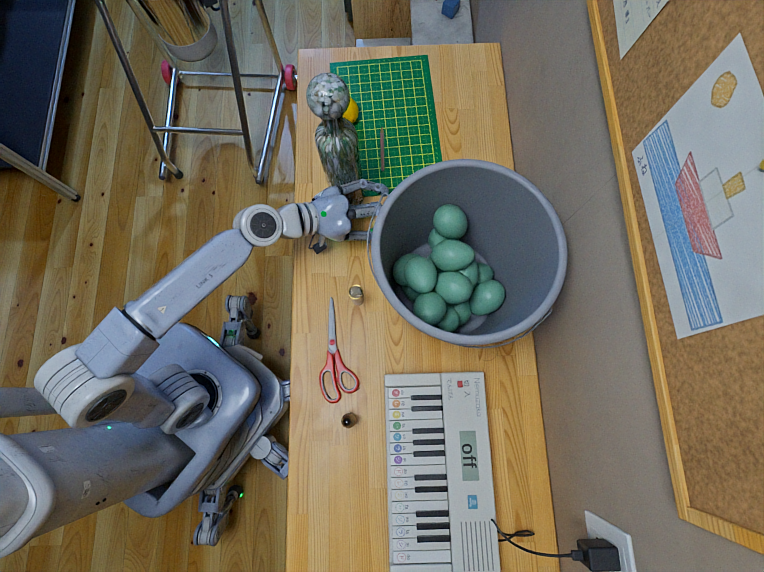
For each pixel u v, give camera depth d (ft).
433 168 2.140
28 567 4.618
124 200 5.650
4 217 5.608
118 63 6.172
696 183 1.269
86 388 1.911
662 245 1.431
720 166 1.178
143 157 5.802
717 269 1.199
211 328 5.226
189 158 5.791
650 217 1.490
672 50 1.362
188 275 2.081
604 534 1.935
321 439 2.662
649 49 1.476
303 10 6.367
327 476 2.610
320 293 2.888
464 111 3.217
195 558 4.621
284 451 4.140
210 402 3.357
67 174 5.750
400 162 3.110
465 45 3.360
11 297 5.346
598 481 2.010
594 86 1.939
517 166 3.053
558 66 2.317
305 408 2.708
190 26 4.364
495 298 2.563
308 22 6.314
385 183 3.071
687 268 1.317
